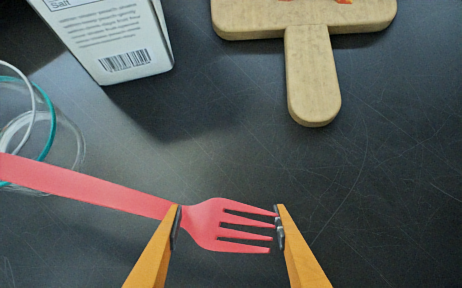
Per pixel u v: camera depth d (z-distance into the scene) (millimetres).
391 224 311
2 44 366
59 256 310
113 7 255
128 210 211
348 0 349
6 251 312
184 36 365
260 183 323
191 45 362
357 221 313
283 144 332
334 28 350
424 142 330
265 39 362
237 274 303
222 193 321
